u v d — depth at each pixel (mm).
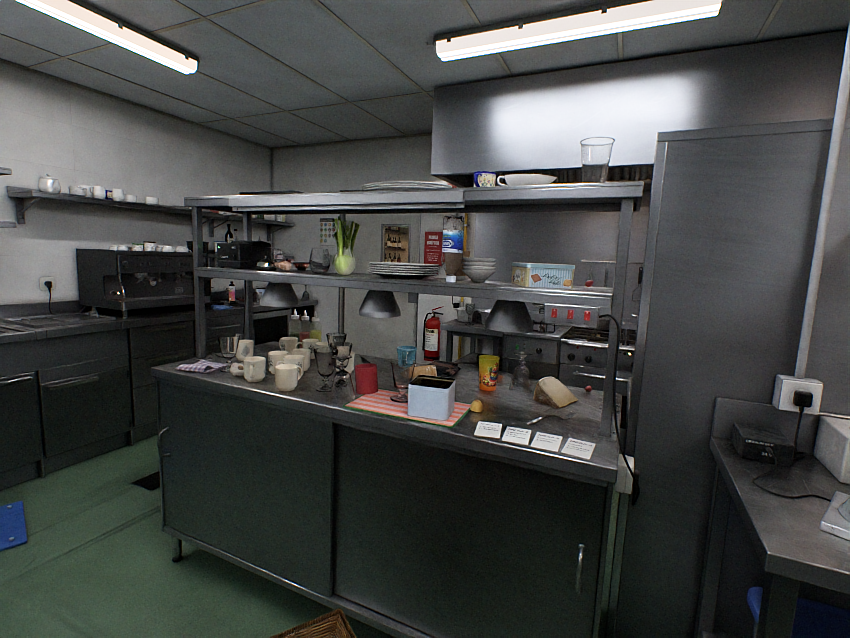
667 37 2161
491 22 2086
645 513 1427
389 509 1430
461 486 1309
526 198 1270
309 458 1524
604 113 2473
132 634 1582
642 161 2417
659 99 2353
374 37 2272
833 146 1109
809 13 1916
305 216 4685
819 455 1160
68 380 2669
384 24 2140
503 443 1199
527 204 1600
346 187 4427
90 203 3244
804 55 2084
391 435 1361
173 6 2052
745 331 1261
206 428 1741
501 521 1265
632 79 2397
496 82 2710
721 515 1277
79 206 3181
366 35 2254
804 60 2086
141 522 2227
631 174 3116
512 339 3122
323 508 1521
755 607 1106
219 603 1736
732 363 1282
